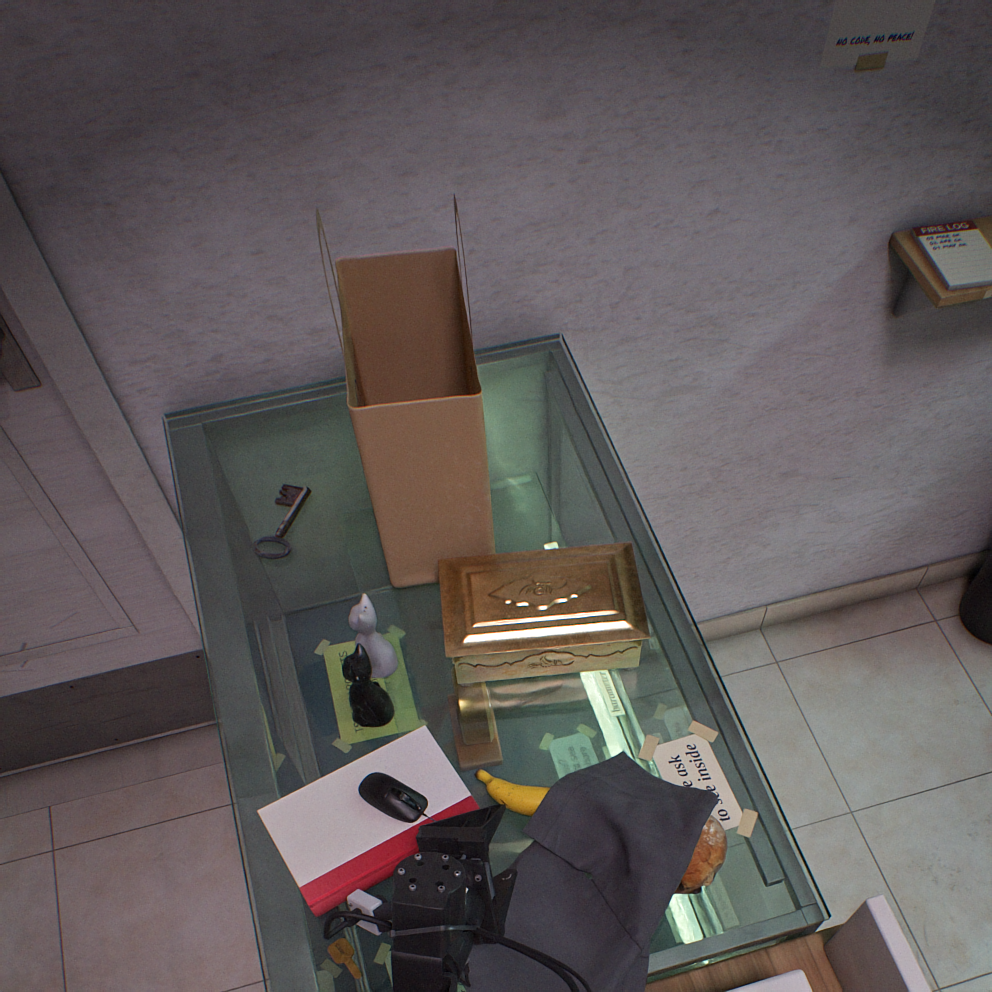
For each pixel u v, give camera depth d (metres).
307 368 1.327
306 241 1.170
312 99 1.032
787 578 2.161
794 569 2.138
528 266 1.290
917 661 2.265
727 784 1.037
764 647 2.280
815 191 1.316
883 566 2.239
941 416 1.822
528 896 0.966
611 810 0.964
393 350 1.115
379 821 0.984
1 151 0.983
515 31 1.031
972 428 1.882
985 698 2.220
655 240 1.312
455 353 1.133
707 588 2.101
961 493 2.069
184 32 0.940
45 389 1.343
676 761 1.049
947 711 2.203
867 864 2.034
